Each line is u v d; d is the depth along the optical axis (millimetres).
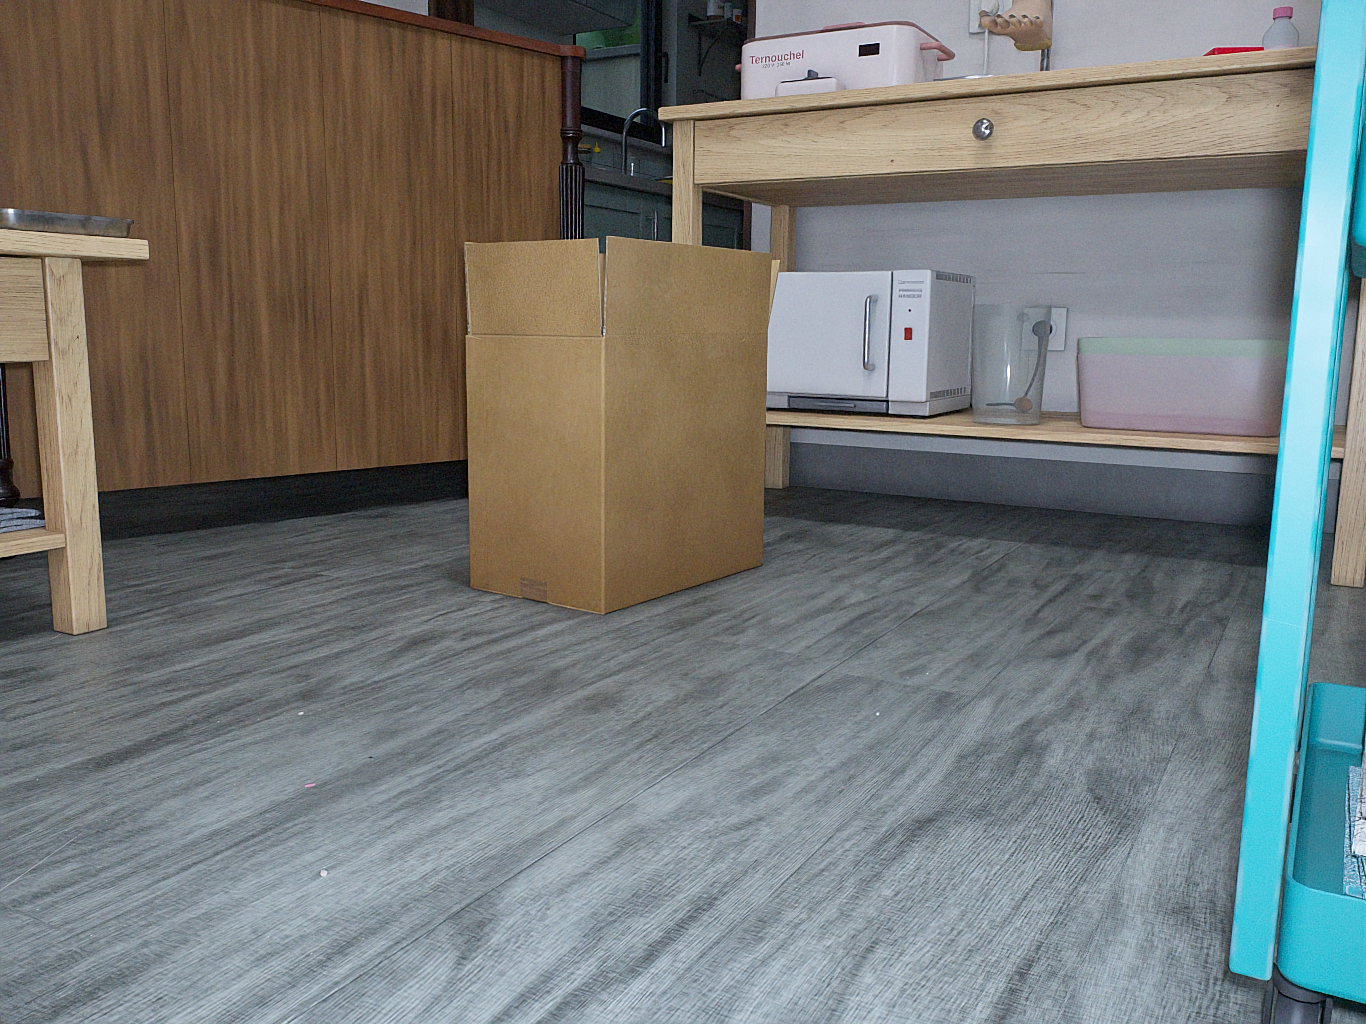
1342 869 627
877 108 1902
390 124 2082
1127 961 668
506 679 1177
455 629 1364
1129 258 2185
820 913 718
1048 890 751
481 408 1511
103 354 1790
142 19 1769
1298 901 514
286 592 1536
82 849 792
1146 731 1049
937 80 1838
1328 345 477
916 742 1014
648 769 945
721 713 1083
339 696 1118
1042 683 1186
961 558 1816
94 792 886
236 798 878
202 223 1871
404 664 1224
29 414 1727
